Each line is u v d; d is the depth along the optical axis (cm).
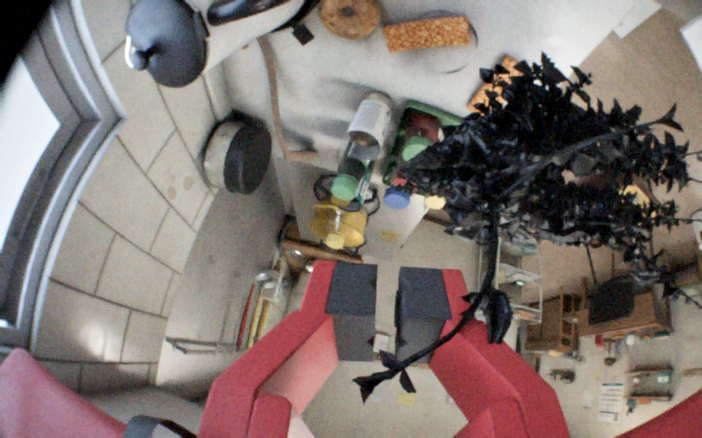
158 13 7.1
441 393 188.4
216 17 10.7
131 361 28.0
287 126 47.6
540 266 207.5
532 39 24.4
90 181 14.7
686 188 110.4
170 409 29.5
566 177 147.7
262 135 44.7
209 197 47.9
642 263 216.4
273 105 37.0
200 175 41.5
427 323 5.0
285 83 37.0
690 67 46.5
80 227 14.7
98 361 19.4
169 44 10.4
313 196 80.1
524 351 475.3
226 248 63.9
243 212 69.2
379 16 24.2
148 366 33.4
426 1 22.4
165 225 34.6
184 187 37.3
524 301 410.9
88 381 16.5
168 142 28.2
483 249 230.9
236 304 80.3
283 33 27.2
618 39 57.6
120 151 18.4
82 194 13.8
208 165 40.2
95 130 13.5
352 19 24.7
